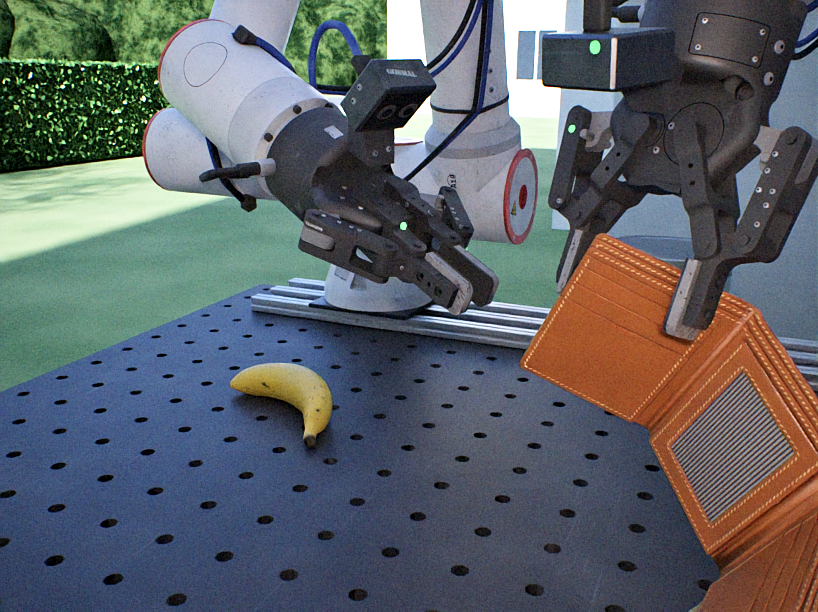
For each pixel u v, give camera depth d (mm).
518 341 946
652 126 391
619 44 319
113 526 567
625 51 322
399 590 499
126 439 702
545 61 348
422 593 497
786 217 357
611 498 611
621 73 324
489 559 532
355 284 1013
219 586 502
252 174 506
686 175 371
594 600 492
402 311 1001
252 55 561
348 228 459
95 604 483
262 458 670
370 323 1017
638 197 425
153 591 496
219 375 853
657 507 599
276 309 1071
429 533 562
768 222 345
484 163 887
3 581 504
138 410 763
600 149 436
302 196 501
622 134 400
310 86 552
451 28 823
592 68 329
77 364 882
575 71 336
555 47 342
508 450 688
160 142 704
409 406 778
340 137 501
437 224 494
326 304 1029
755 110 361
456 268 480
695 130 369
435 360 905
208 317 1057
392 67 458
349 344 956
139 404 777
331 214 482
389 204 487
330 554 536
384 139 495
